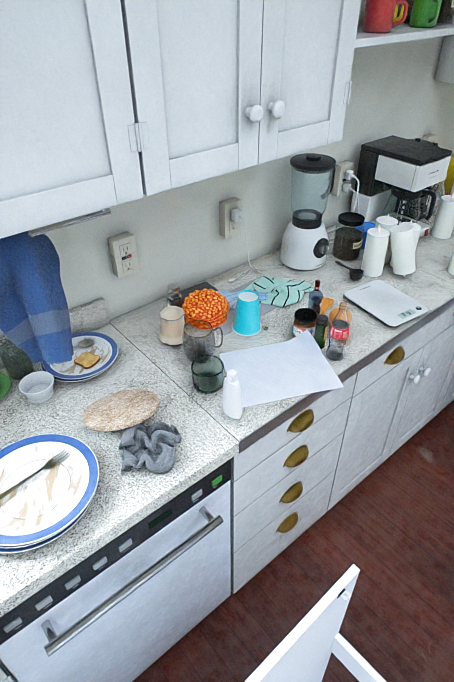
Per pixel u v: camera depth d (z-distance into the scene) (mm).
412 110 1973
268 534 1546
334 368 1282
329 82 1153
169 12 825
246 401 1184
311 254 1644
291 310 1499
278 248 1831
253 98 1019
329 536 1871
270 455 1280
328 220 1956
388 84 1792
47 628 947
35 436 1047
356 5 1082
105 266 1358
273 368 1281
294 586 1720
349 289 1596
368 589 1712
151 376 1257
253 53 965
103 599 1067
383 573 1757
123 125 860
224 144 1036
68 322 1075
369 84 1723
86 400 1187
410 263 1599
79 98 796
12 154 770
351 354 1328
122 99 836
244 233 1667
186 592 1344
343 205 1975
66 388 1221
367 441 1780
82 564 943
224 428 1118
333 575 1751
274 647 1566
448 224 1855
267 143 1106
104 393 1207
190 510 1133
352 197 1990
